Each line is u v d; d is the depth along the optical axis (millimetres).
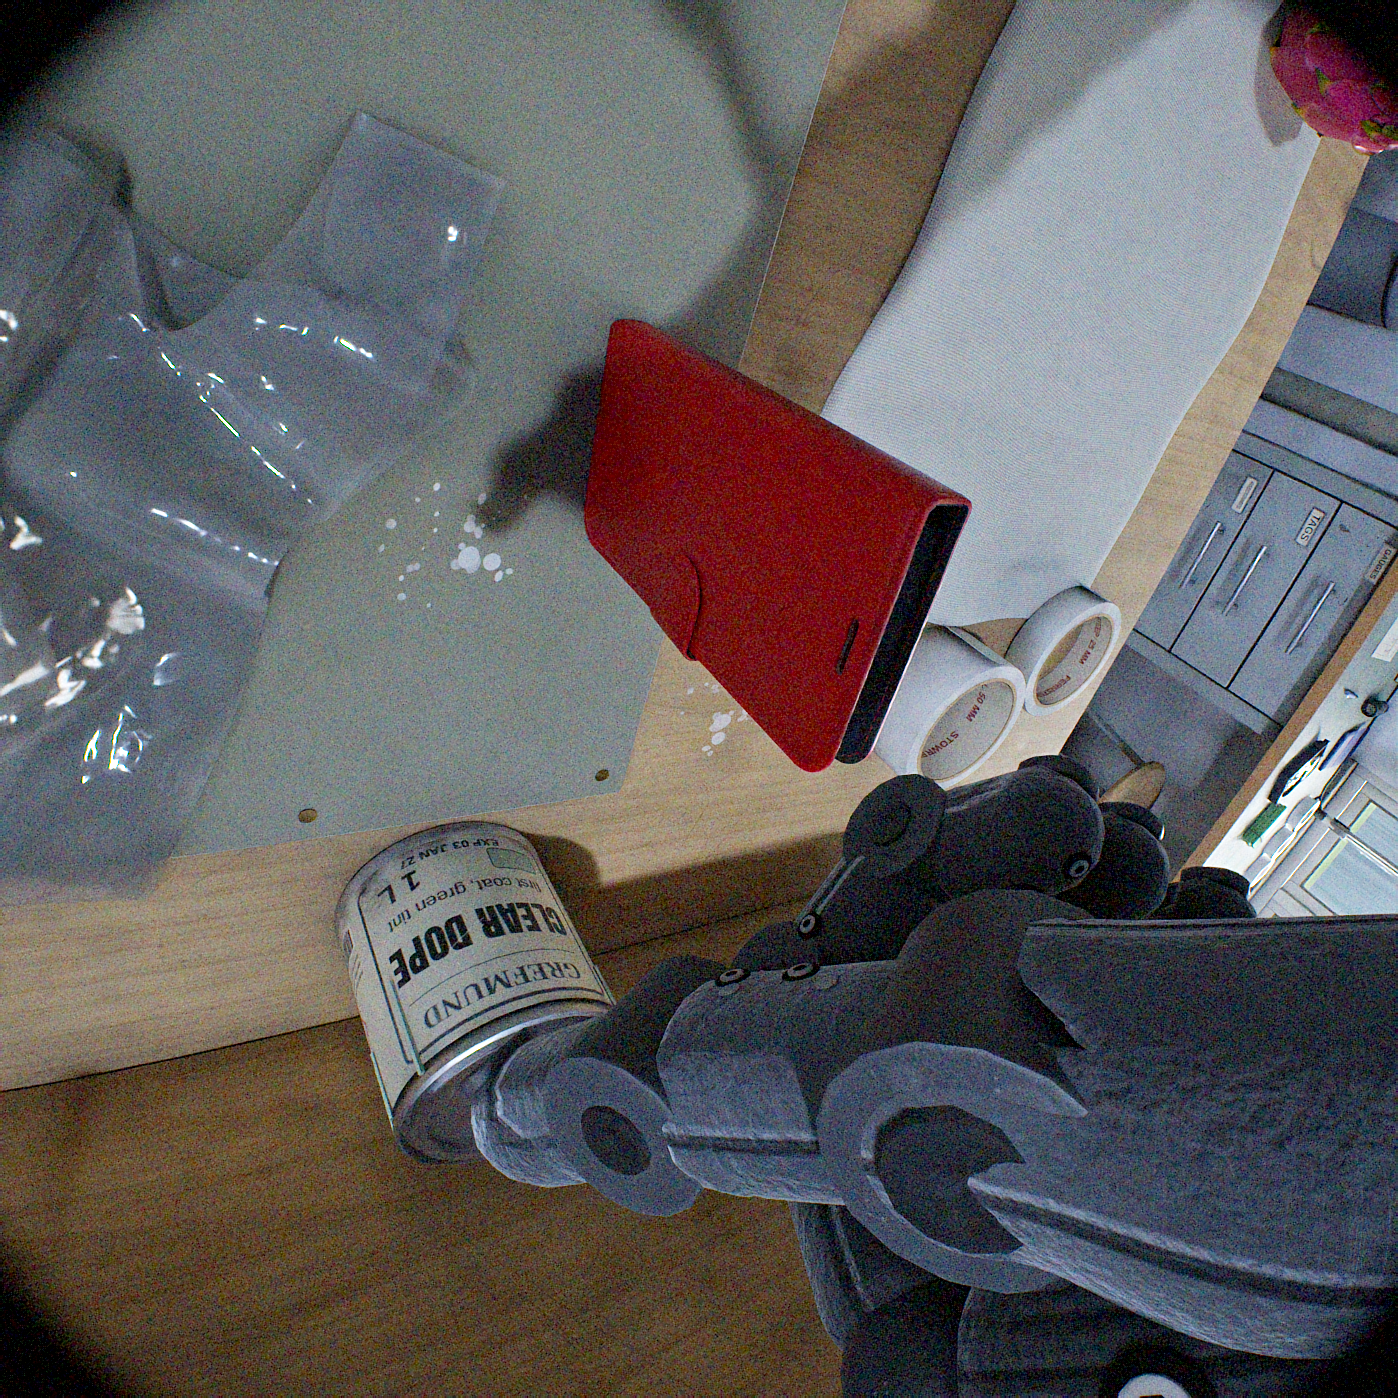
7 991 307
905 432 388
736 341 310
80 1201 307
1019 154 326
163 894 323
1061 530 507
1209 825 2288
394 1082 309
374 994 334
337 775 332
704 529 245
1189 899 103
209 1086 373
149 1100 356
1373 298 1610
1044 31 295
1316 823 2074
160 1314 283
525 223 247
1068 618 532
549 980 328
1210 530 1629
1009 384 406
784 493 210
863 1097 55
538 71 222
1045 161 334
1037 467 457
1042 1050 50
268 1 178
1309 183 437
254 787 314
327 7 186
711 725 443
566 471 306
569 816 426
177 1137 347
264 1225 328
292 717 306
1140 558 585
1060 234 364
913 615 198
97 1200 311
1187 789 2339
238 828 321
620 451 284
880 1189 56
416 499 282
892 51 273
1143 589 616
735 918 576
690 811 479
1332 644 1448
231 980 370
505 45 213
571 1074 74
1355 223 1602
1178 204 391
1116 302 411
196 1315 288
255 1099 375
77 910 305
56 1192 306
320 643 294
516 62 217
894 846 99
